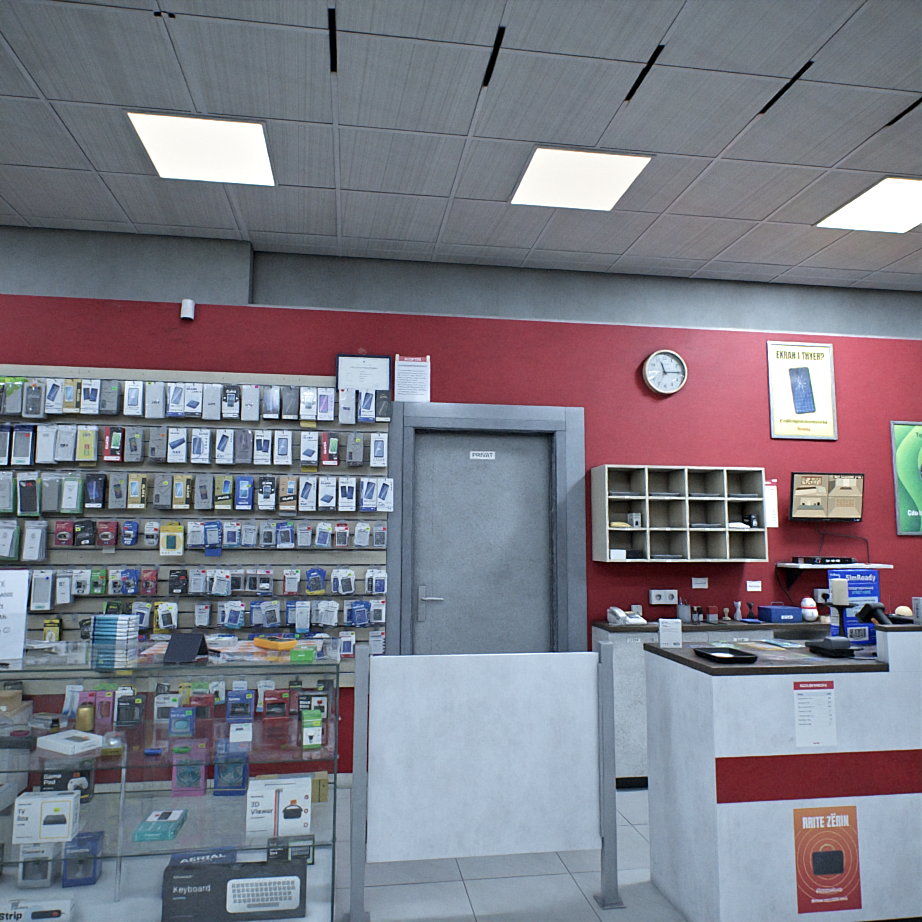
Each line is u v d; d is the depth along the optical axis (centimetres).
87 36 262.2
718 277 500.6
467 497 440.4
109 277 427.3
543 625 438.6
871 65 276.1
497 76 283.9
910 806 254.3
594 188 371.7
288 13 250.2
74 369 403.4
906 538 470.1
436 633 428.6
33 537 382.2
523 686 280.6
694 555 446.5
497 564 438.6
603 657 284.9
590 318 486.5
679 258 469.5
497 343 443.6
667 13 249.3
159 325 414.8
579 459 442.4
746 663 257.6
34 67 279.7
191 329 417.2
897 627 260.9
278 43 265.5
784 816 247.1
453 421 432.9
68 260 424.9
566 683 283.2
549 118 312.0
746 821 245.0
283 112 308.6
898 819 253.1
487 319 444.4
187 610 398.2
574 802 278.6
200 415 401.4
